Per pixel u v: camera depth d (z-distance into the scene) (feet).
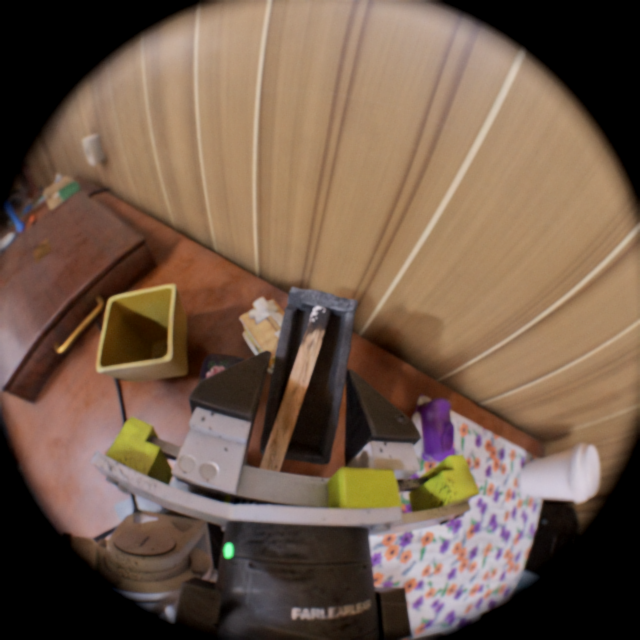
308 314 0.497
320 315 0.443
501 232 0.441
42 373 0.496
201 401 0.235
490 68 0.179
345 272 0.856
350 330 0.463
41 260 0.624
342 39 0.257
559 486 0.446
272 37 0.284
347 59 0.300
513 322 0.588
